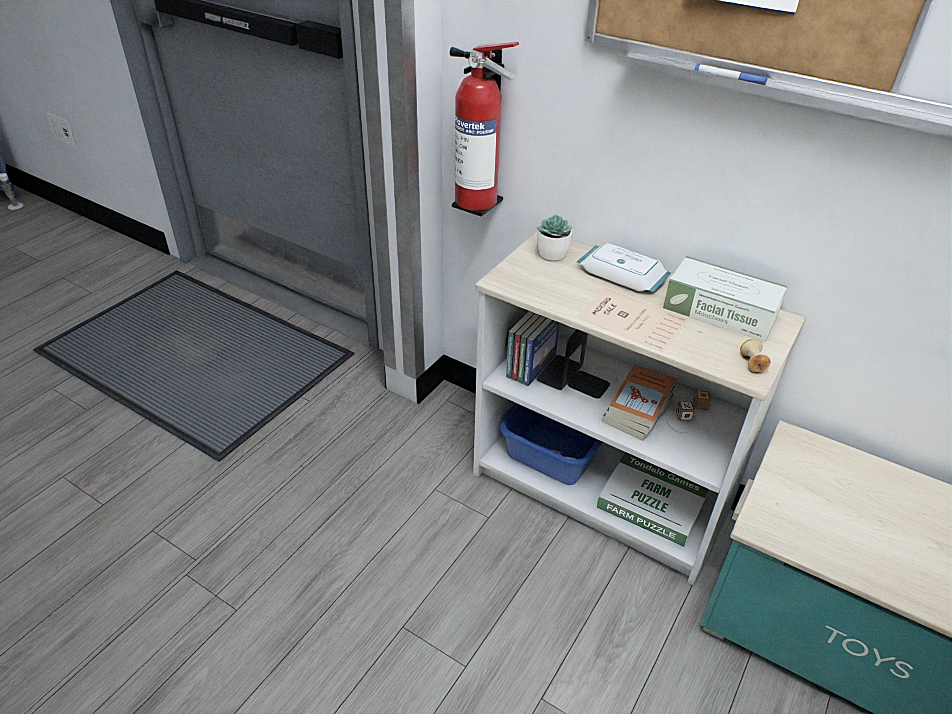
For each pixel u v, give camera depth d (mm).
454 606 1795
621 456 2097
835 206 1472
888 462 1668
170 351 2502
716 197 1597
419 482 2093
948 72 1242
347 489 2068
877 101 1315
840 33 1297
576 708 1612
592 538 1960
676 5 1420
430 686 1641
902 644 1442
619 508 1910
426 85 1778
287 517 1988
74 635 1713
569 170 1761
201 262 2930
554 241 1737
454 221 2048
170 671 1653
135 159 2754
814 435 1728
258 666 1667
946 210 1367
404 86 1705
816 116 1403
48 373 2411
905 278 1472
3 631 1717
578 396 1855
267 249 2740
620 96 1594
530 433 2153
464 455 2177
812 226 1518
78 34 2535
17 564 1856
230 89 2385
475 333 2245
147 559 1876
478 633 1742
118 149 2781
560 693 1636
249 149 2493
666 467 1691
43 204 3271
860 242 1482
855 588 1414
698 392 1826
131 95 2555
